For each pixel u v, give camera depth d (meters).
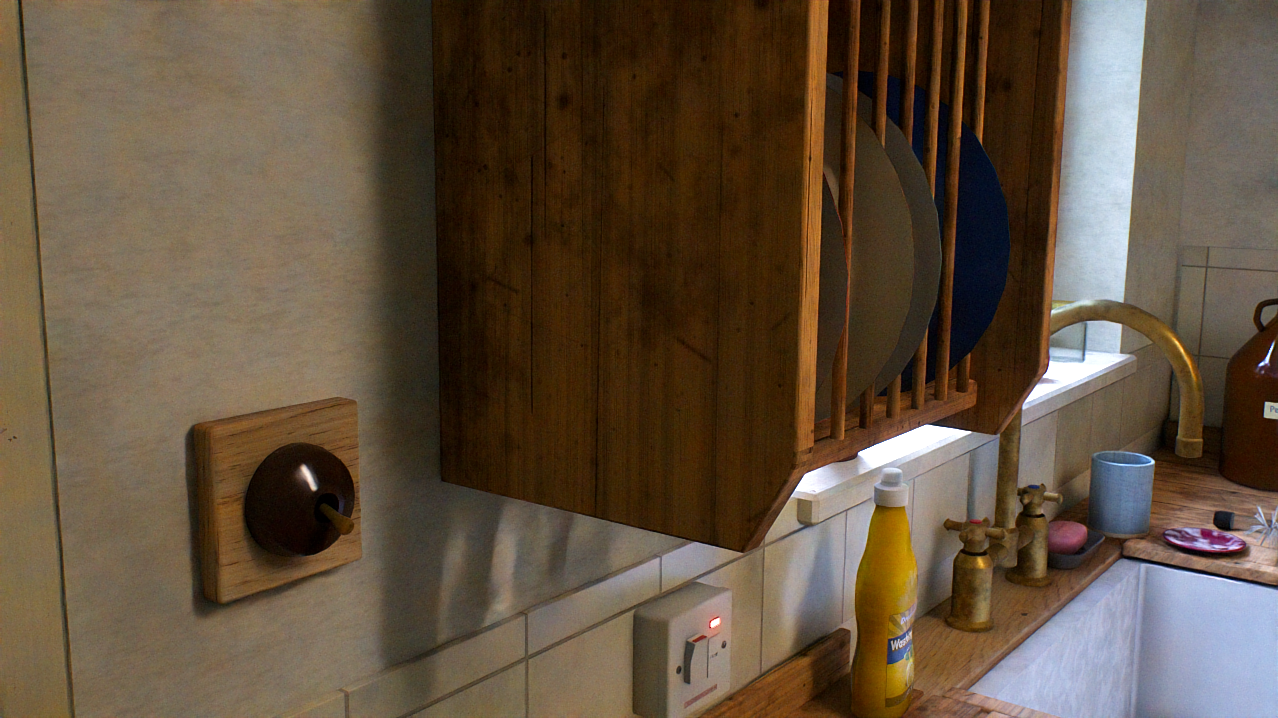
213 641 0.638
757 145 0.589
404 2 0.692
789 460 0.601
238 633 0.650
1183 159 2.075
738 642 1.052
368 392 0.703
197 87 0.595
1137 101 1.836
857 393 0.722
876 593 1.074
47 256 0.546
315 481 0.626
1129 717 1.623
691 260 0.621
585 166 0.654
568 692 0.870
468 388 0.730
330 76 0.657
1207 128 2.059
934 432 1.349
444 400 0.744
